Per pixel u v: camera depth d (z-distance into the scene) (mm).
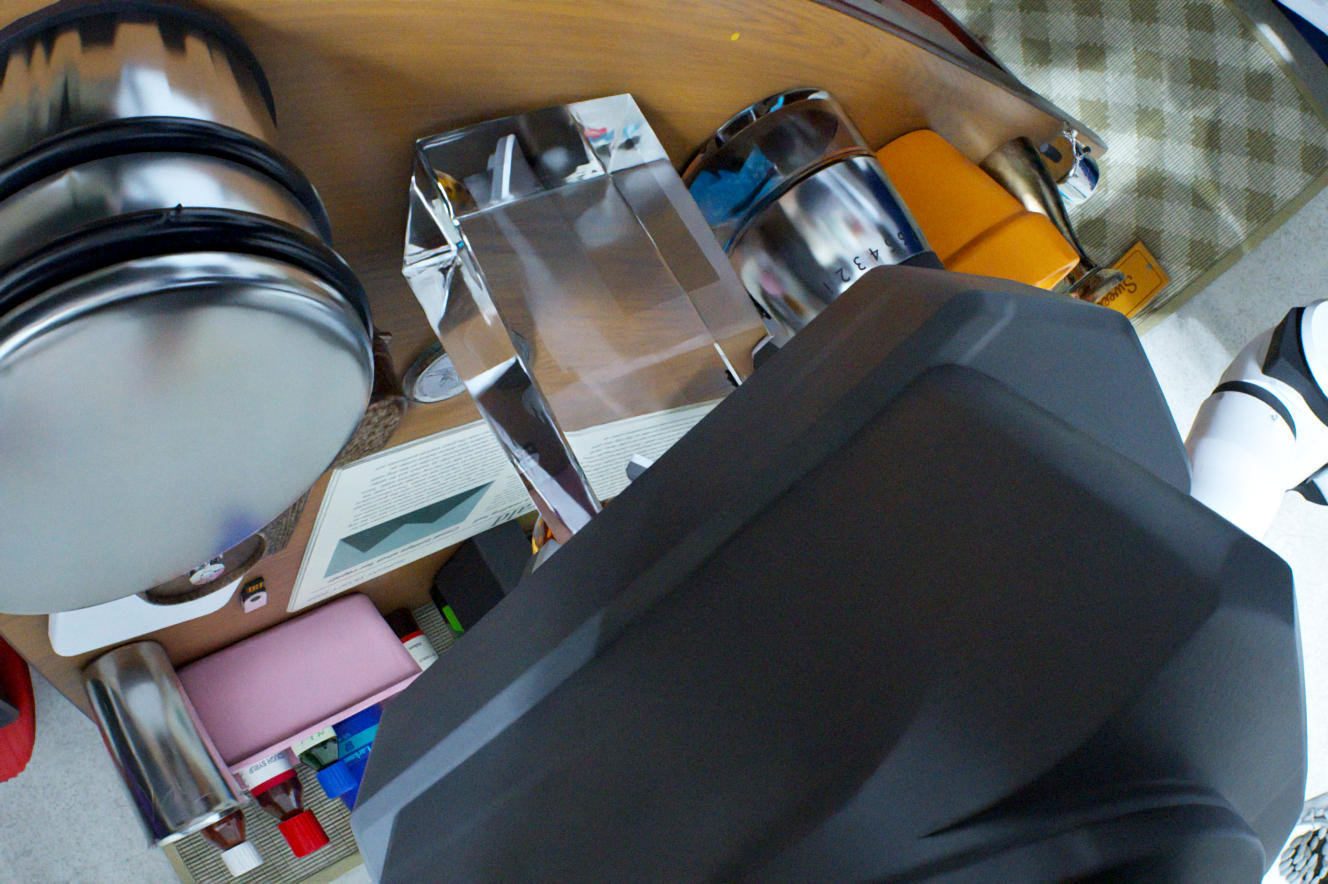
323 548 360
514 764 64
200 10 84
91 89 63
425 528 443
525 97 167
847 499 57
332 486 303
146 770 267
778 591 55
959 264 297
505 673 74
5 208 52
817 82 236
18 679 334
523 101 168
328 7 106
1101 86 621
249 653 408
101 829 412
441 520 448
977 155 410
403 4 117
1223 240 584
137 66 69
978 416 51
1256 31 453
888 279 75
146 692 287
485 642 85
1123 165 641
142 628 267
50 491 68
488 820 59
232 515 111
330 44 115
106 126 60
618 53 170
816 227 228
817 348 76
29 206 53
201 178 70
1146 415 66
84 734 444
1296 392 274
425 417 308
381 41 123
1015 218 295
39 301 51
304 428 103
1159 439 67
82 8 64
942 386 58
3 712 311
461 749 72
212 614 344
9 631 200
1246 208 550
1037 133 433
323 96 127
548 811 54
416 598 623
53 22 62
